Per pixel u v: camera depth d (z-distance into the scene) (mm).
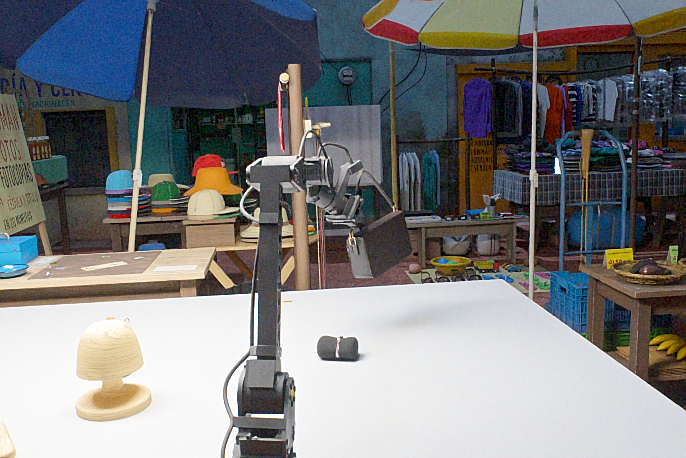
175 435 1259
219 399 1417
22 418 1354
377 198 6050
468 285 2285
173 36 3837
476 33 4120
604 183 5917
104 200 7639
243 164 10933
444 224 5617
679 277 2613
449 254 6074
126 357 1348
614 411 1290
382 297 2174
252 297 1131
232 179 10962
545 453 1142
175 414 1351
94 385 1517
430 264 5846
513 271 5468
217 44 3880
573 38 4030
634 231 5876
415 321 1907
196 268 2356
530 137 6330
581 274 3456
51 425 1318
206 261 2469
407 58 7690
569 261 5775
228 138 11148
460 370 1530
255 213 3295
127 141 7558
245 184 10978
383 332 1821
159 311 2103
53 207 7595
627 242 6083
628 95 6802
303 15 2873
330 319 1956
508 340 1719
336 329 1861
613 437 1188
